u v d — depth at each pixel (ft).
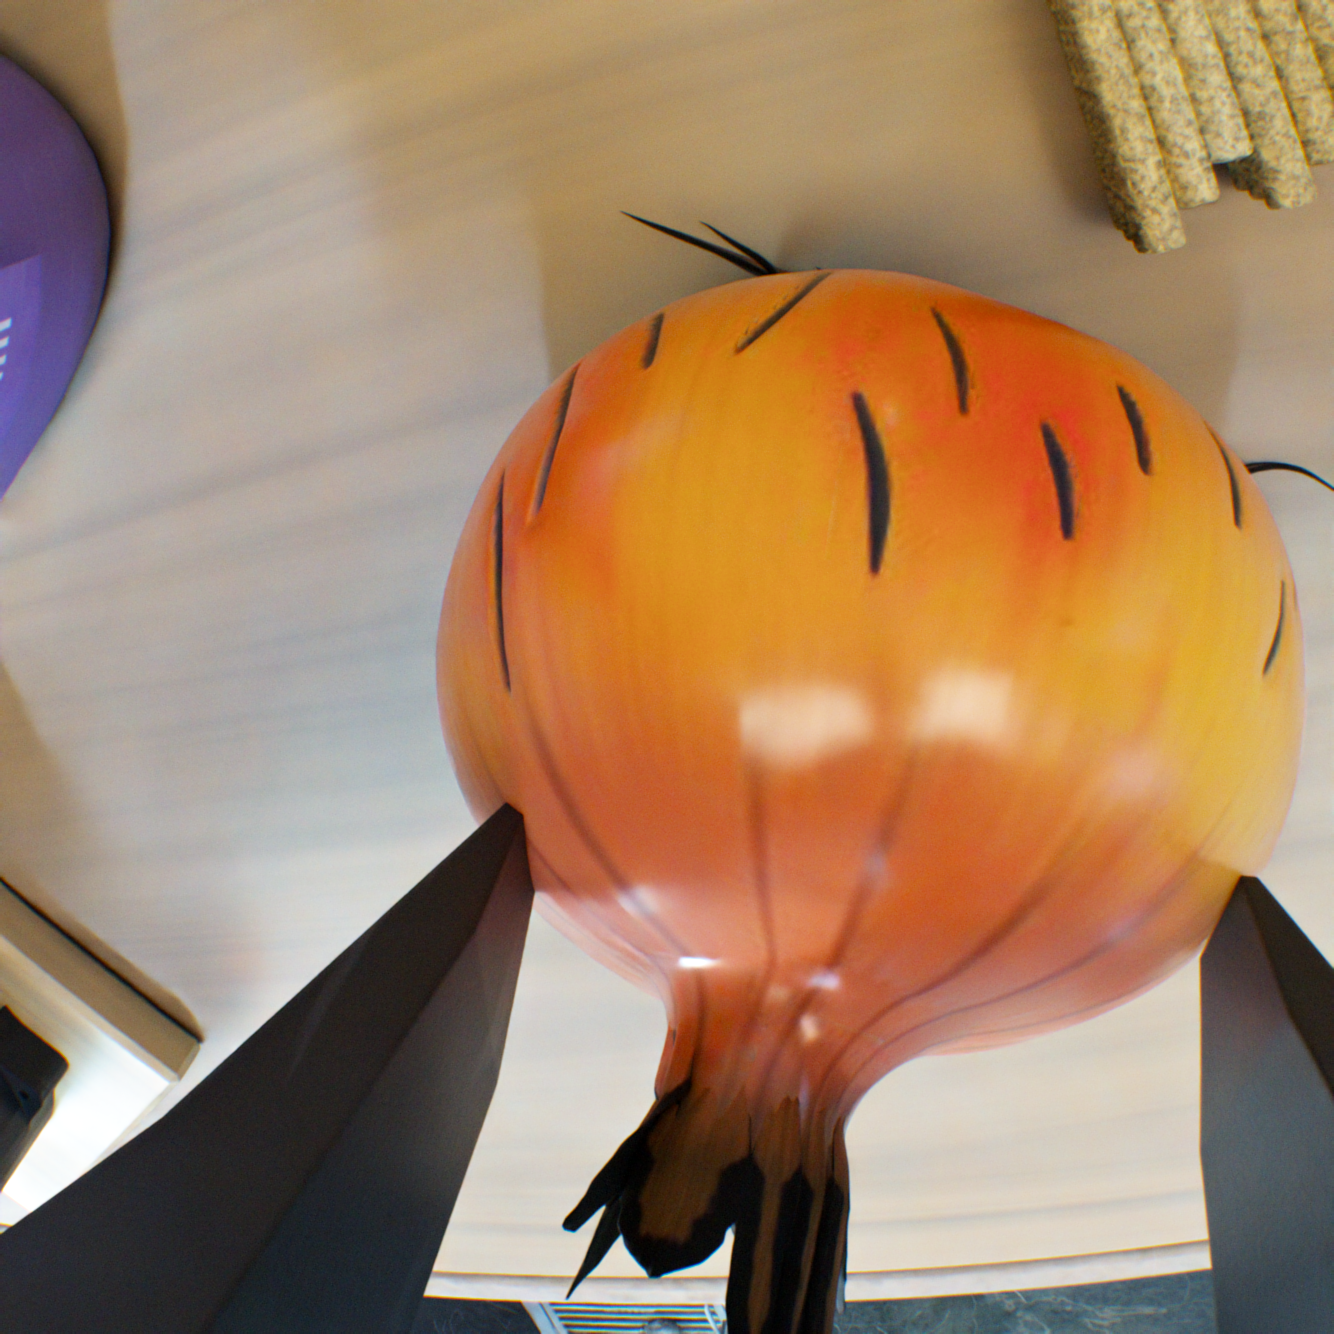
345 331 0.466
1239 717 0.263
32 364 0.425
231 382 0.485
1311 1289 0.219
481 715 0.303
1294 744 0.288
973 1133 0.616
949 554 0.245
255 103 0.426
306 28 0.409
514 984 0.311
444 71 0.410
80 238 0.422
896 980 0.282
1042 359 0.269
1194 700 0.255
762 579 0.251
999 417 0.257
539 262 0.440
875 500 0.250
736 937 0.283
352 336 0.467
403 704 0.547
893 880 0.260
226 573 0.531
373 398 0.478
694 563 0.256
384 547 0.510
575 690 0.273
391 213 0.440
